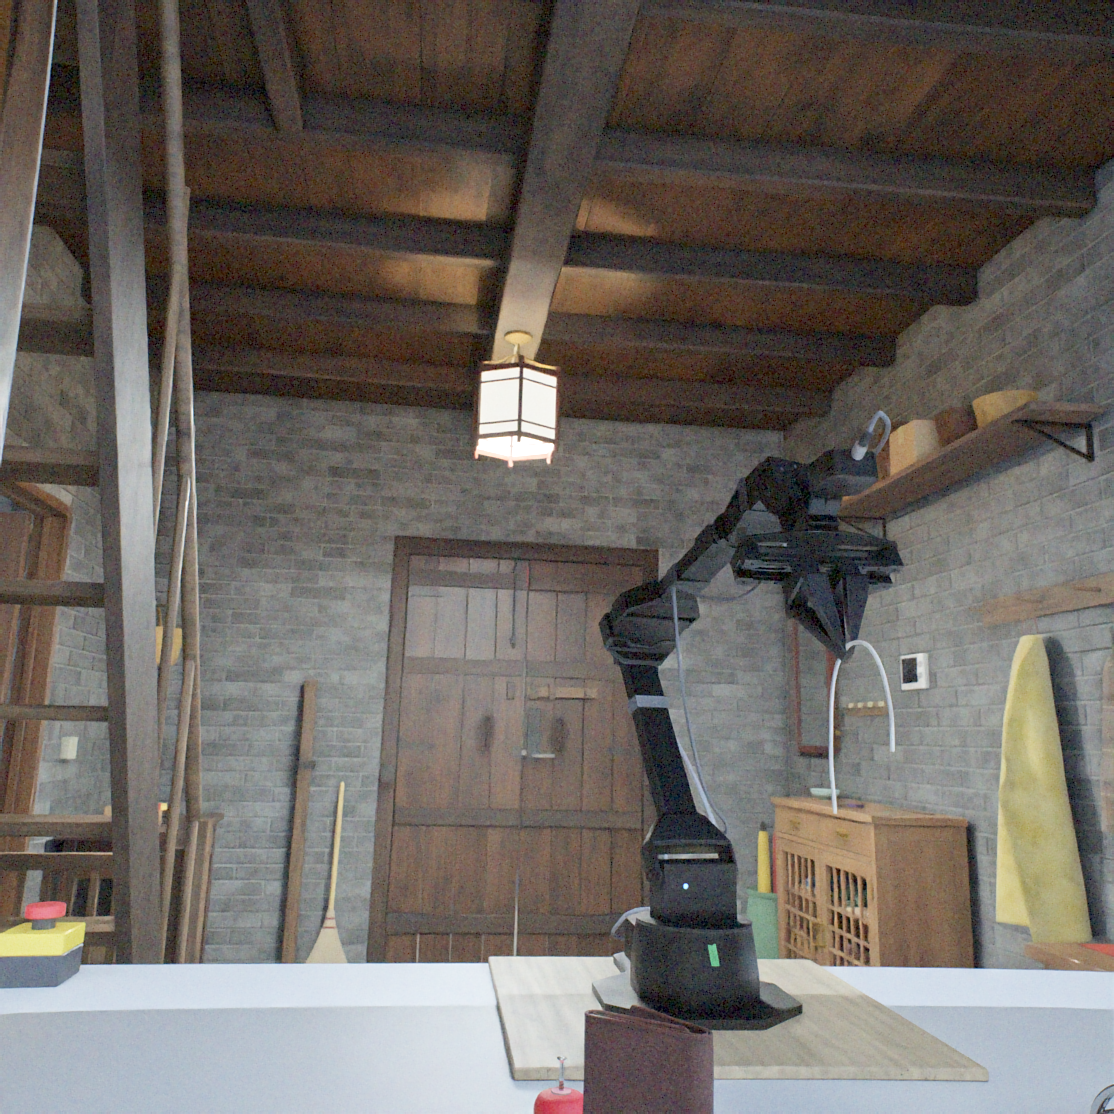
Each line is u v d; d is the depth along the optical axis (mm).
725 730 5385
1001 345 3598
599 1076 633
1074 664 3105
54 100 2758
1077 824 3060
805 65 2691
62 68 2776
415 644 5266
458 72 2752
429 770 5154
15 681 3810
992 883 3482
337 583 5264
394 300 4151
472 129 2905
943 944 3520
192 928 2710
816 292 3740
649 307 4171
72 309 1878
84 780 4322
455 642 5296
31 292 3516
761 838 5049
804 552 898
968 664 3695
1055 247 3328
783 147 3028
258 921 4905
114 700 1977
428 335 4528
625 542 5514
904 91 2788
